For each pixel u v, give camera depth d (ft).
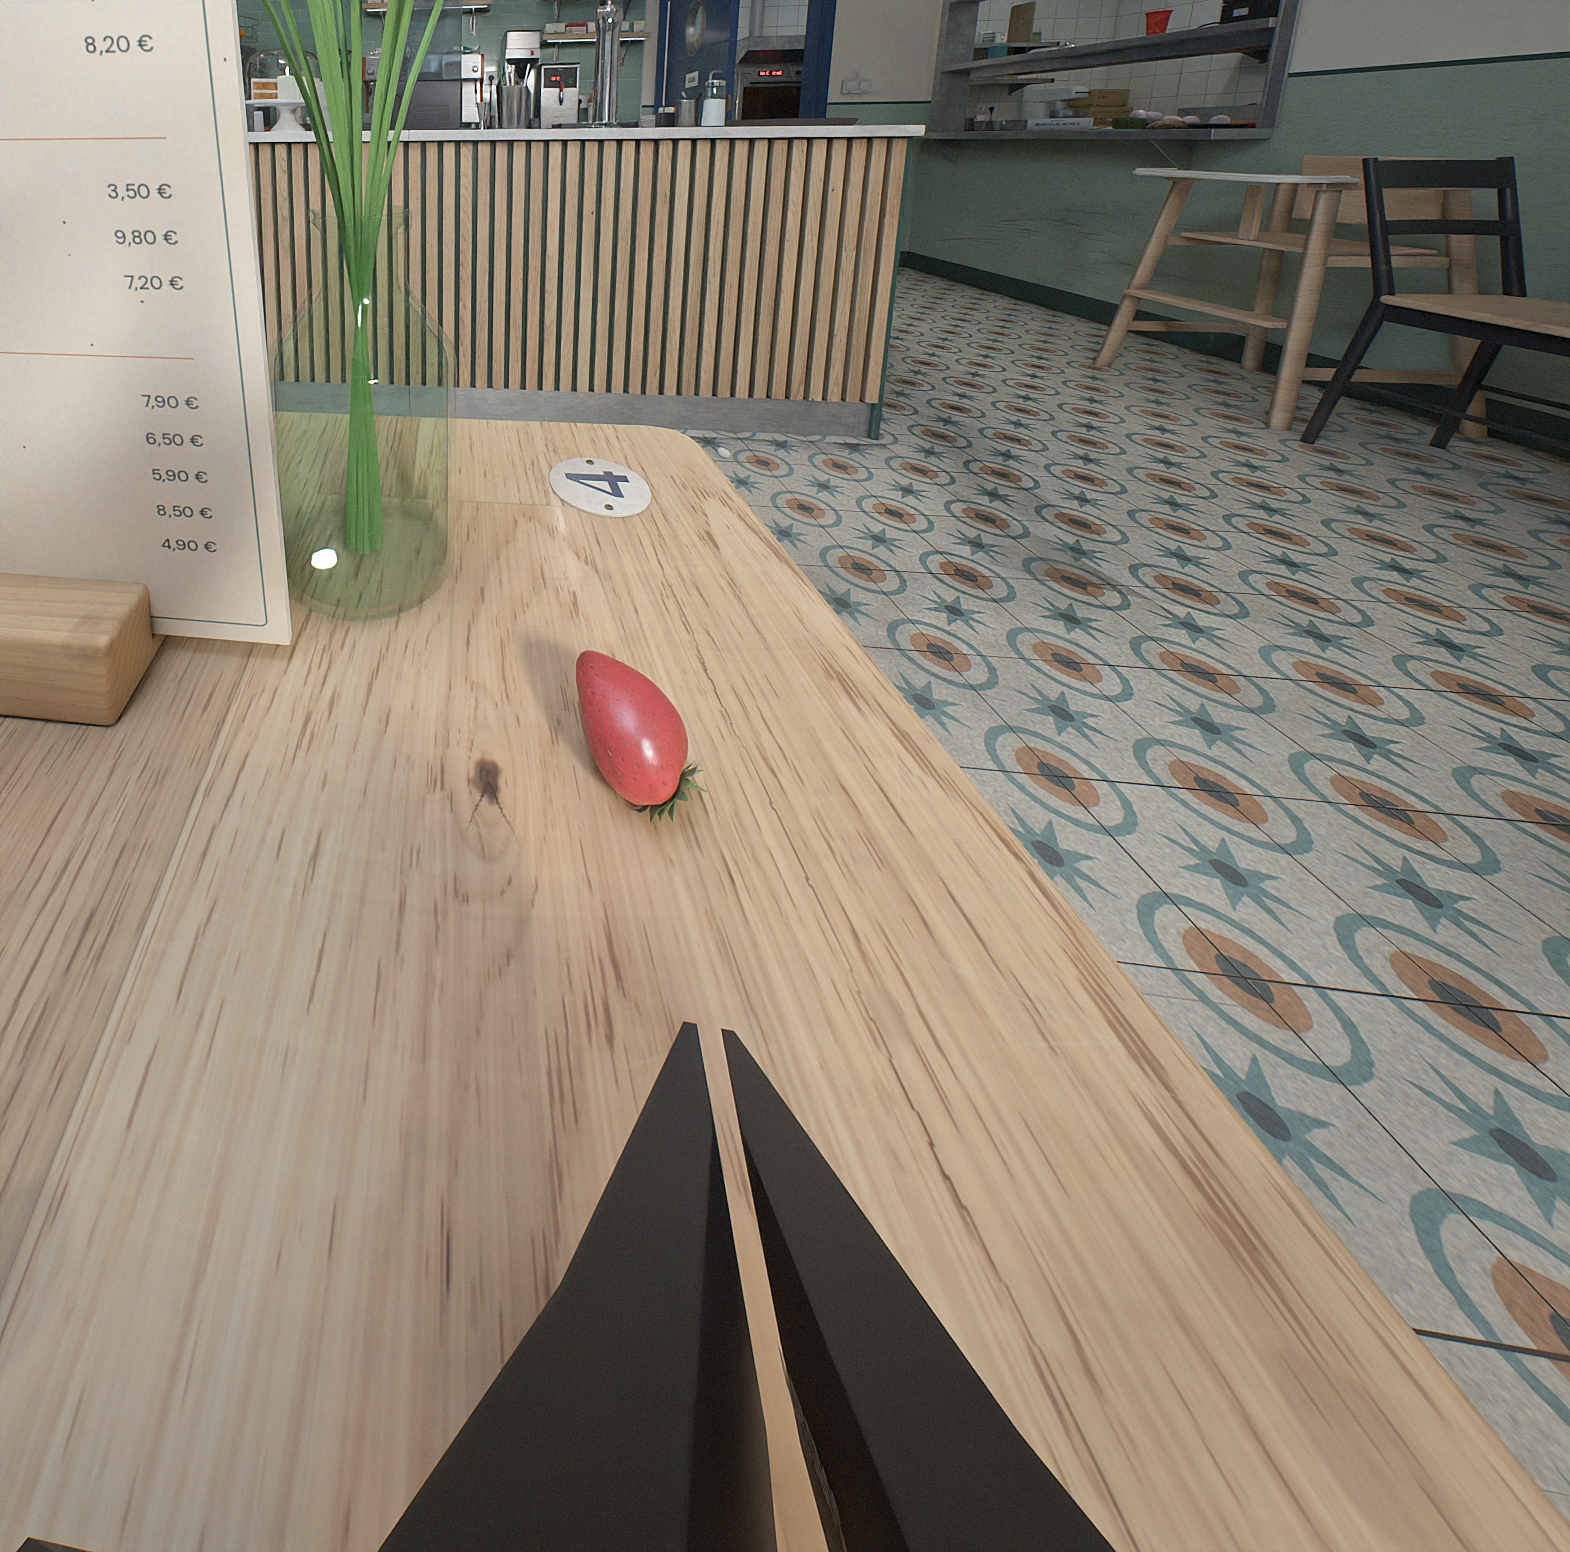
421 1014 0.329
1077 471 5.097
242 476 0.498
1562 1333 1.437
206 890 0.384
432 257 5.852
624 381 5.912
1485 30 5.650
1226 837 2.451
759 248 5.508
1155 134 7.771
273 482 0.496
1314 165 6.472
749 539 0.711
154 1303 0.248
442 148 5.779
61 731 0.488
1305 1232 0.261
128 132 0.427
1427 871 2.333
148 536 0.526
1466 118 5.753
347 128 0.610
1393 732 2.870
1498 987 2.016
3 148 0.441
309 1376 0.233
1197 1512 0.209
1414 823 2.494
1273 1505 0.209
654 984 0.339
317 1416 0.226
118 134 0.429
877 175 5.306
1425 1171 1.664
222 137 0.421
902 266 12.899
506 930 0.363
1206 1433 0.221
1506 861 2.362
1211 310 6.253
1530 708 2.982
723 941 0.357
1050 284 9.775
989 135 10.196
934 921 0.365
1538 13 5.373
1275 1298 0.247
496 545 0.705
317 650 0.563
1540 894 2.259
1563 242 5.246
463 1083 0.305
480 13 13.122
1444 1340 1.431
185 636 0.580
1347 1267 0.253
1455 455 5.290
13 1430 0.224
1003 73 10.951
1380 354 6.281
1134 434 5.707
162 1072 0.309
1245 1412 0.225
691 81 11.252
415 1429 0.223
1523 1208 1.604
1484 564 3.967
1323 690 3.089
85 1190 0.275
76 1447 0.221
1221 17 7.916
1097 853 2.401
